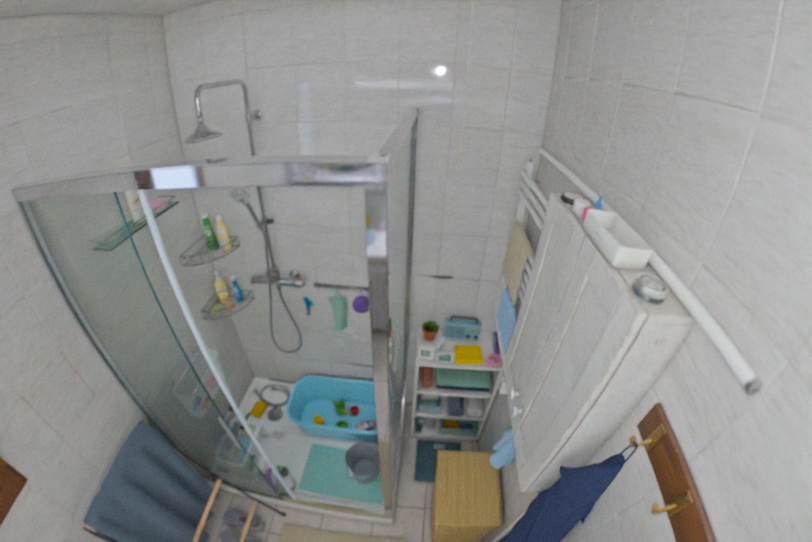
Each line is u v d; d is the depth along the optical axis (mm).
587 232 648
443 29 1067
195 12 1027
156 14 975
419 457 1991
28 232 666
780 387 253
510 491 1280
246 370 2263
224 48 1129
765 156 288
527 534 764
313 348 2126
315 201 1530
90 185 566
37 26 502
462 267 1672
